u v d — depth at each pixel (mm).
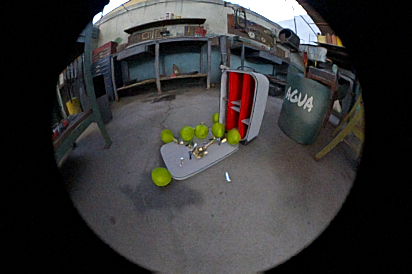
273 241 101
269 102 1153
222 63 1593
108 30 695
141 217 172
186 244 127
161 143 496
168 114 785
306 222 101
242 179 333
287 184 273
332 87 327
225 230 172
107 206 145
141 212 188
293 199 208
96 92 465
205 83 2061
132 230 118
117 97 1191
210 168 383
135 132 564
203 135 474
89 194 133
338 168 200
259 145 491
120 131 561
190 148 432
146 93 1521
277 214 182
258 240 121
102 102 563
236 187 306
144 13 861
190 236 153
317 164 302
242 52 1406
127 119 718
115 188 227
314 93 314
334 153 310
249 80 379
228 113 531
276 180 303
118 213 147
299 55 1992
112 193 202
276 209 199
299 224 111
